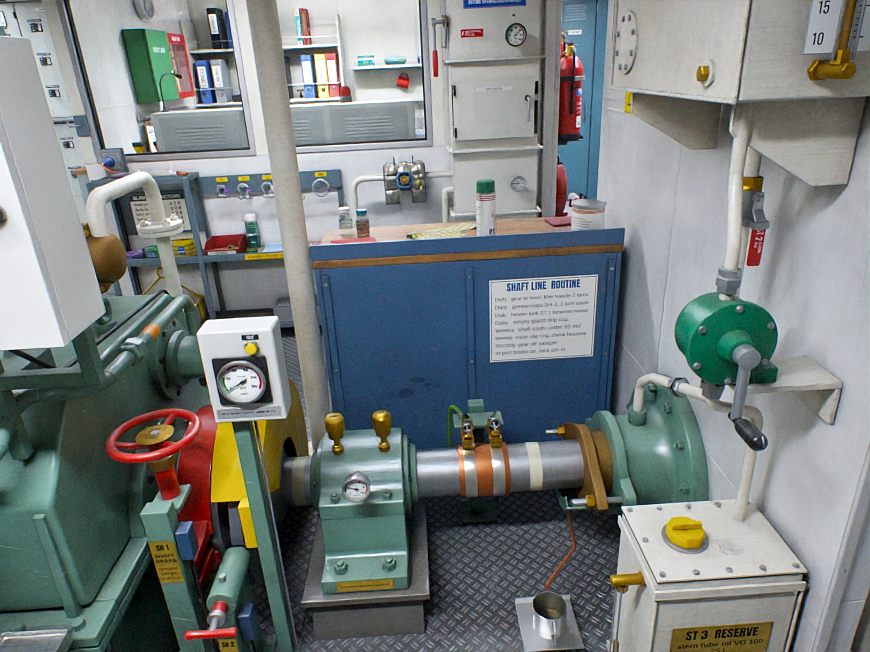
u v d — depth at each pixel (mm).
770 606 1181
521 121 3074
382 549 1671
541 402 2188
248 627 1431
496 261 1973
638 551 1242
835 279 1045
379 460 1681
